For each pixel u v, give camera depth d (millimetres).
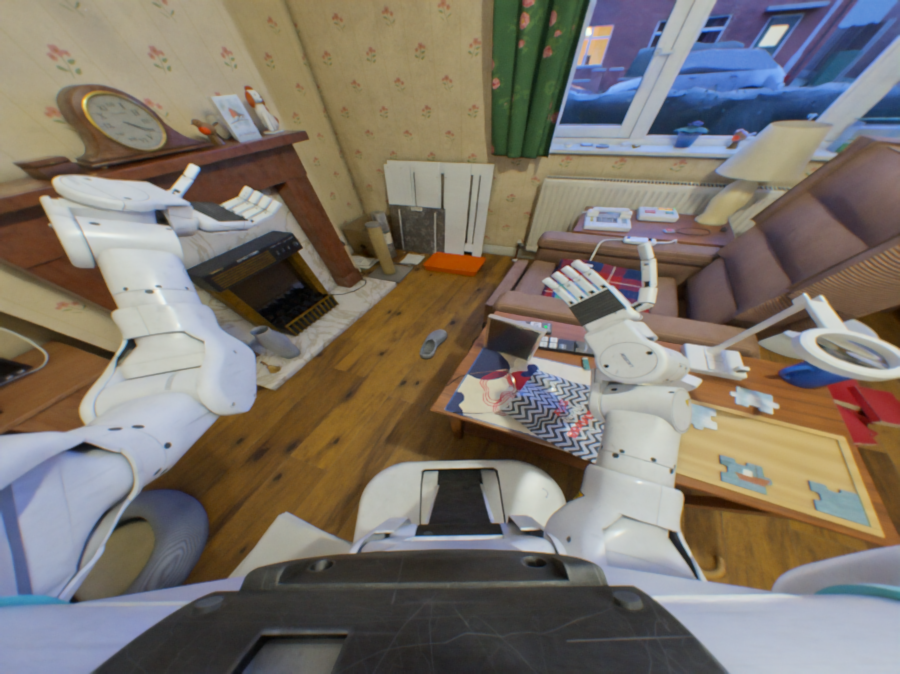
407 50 1325
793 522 914
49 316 891
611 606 64
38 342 1085
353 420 1248
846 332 446
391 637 57
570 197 1590
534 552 104
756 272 834
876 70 1037
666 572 258
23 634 65
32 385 928
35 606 80
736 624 62
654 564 259
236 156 986
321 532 948
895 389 1244
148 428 241
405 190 1956
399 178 1902
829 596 75
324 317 1712
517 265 1385
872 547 860
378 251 1868
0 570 119
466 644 55
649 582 90
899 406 936
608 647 53
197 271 1117
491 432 1020
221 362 330
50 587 154
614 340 371
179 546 843
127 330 324
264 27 1284
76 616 72
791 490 508
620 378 353
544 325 830
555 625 59
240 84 1065
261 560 900
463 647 54
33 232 726
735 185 1178
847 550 858
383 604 67
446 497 576
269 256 1292
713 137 1345
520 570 86
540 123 1304
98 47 768
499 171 1689
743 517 929
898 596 70
